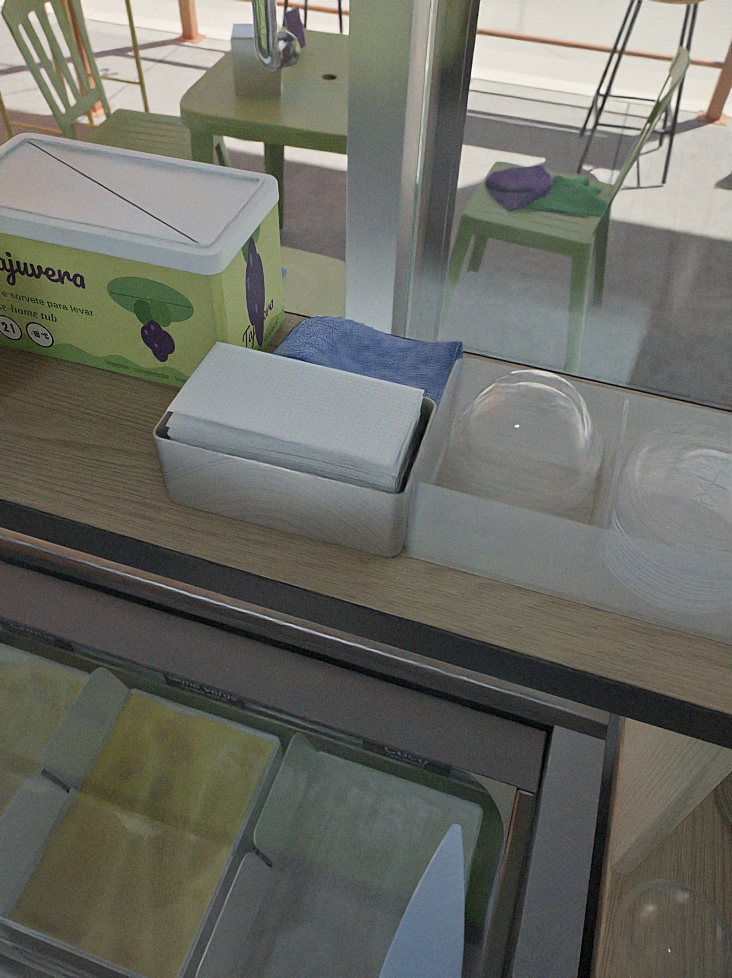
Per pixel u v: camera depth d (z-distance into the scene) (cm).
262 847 76.2
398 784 84.9
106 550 49.3
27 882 77.9
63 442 52.9
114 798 87.3
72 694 91.1
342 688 75.7
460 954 57.5
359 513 44.5
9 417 54.4
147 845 83.1
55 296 53.8
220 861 80.4
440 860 62.8
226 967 70.9
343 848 88.1
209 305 50.1
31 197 51.7
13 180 53.2
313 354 54.5
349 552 47.3
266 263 55.8
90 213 50.5
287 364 47.4
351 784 89.0
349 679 76.3
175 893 80.5
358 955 83.5
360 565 46.6
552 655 42.9
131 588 81.5
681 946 60.2
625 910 61.8
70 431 53.6
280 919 81.5
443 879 61.6
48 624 79.5
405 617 44.3
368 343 58.1
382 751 84.9
